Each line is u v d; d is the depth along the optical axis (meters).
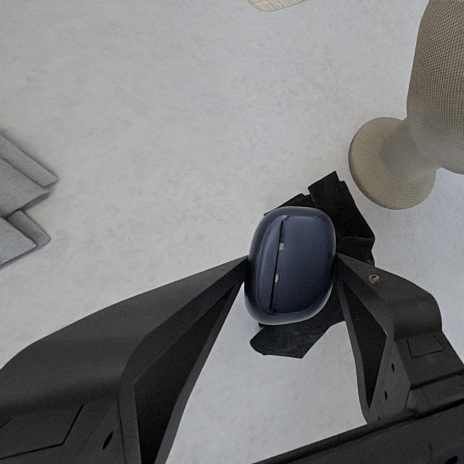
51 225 0.154
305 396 0.190
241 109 0.233
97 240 0.161
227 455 0.160
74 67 0.183
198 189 0.197
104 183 0.171
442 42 0.099
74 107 0.176
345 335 0.217
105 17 0.202
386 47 0.367
